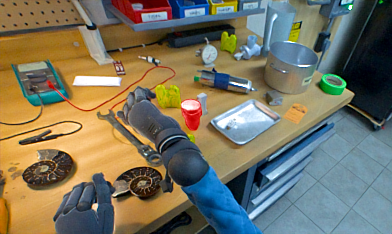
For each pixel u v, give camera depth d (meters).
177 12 0.781
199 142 0.647
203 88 0.811
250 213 1.197
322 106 0.884
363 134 2.327
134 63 0.826
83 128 0.600
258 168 0.943
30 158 0.518
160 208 0.503
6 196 0.457
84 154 0.552
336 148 2.111
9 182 0.476
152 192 0.507
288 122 0.781
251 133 0.706
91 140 0.581
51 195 0.476
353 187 1.848
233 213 0.416
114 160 0.557
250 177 0.816
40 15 0.663
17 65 0.646
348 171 1.952
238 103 0.795
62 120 0.603
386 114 2.183
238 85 0.795
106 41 0.812
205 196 0.394
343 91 0.989
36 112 0.603
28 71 0.639
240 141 0.675
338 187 1.817
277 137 0.723
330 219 1.616
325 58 2.179
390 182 1.964
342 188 1.819
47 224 0.440
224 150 0.646
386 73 2.002
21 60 0.688
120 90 0.721
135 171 0.533
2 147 0.522
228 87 0.798
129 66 0.809
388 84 2.035
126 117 0.454
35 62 0.669
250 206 1.106
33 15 0.653
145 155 0.568
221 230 0.413
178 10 0.772
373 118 2.303
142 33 0.879
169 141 0.416
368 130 2.388
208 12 0.851
